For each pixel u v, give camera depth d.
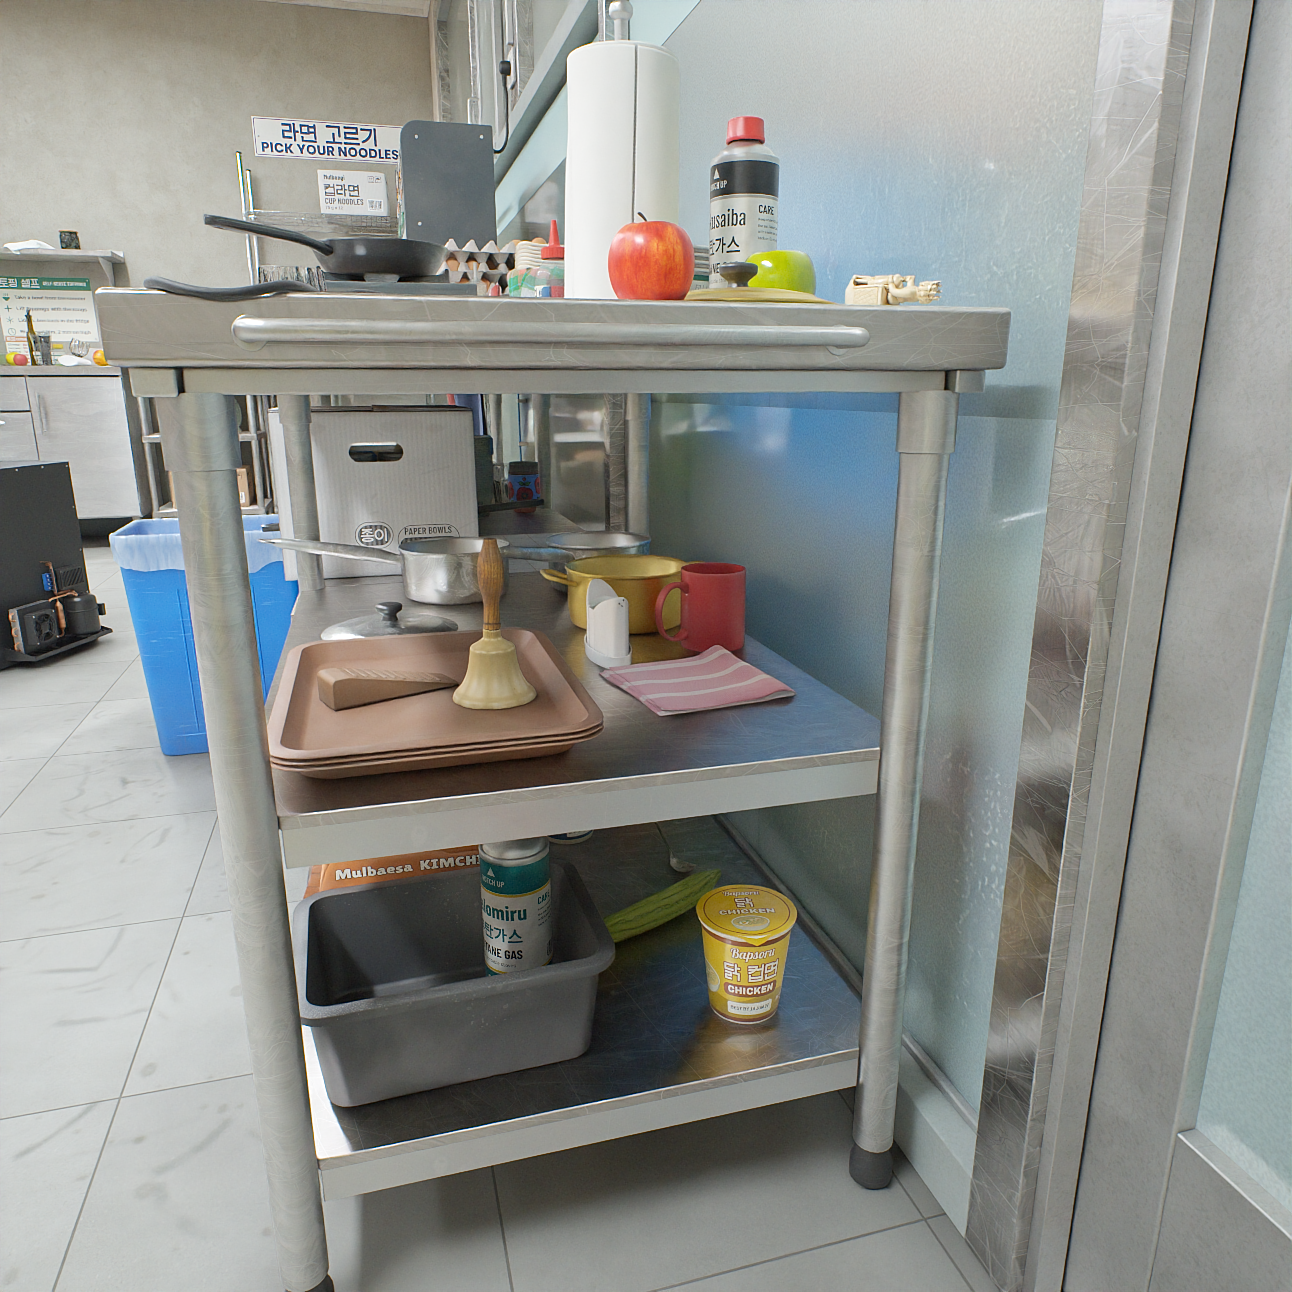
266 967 0.715
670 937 1.115
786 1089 0.915
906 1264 0.874
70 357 4.619
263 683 2.094
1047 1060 0.775
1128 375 0.628
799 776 0.827
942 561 1.829
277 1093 0.744
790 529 1.758
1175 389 0.623
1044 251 5.549
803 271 0.887
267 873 0.700
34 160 4.758
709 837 1.363
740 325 0.618
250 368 0.630
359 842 0.732
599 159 0.871
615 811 0.786
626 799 0.786
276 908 0.711
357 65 5.034
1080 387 0.667
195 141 4.923
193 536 0.626
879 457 1.702
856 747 0.843
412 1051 0.849
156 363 0.574
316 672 1.022
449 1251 0.889
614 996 1.007
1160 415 0.625
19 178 4.760
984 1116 0.849
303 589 1.511
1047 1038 0.768
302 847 0.720
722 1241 0.899
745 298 0.730
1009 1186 0.821
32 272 4.876
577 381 0.670
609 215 0.880
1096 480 0.659
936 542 0.780
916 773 0.835
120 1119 1.051
